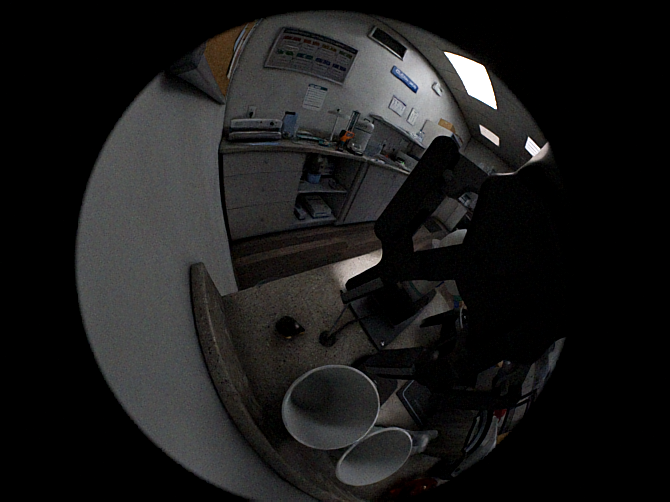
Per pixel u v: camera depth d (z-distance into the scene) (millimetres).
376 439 93
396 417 150
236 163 782
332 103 1071
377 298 276
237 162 780
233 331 185
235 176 851
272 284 252
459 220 3229
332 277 298
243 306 214
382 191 1716
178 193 112
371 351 225
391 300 249
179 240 115
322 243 1680
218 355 97
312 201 1756
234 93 593
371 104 1184
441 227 3475
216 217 524
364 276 88
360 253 1758
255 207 1147
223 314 179
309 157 1551
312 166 1594
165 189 77
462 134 2028
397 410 160
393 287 241
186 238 139
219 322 142
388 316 261
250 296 227
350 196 1573
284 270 1339
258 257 1338
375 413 84
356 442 63
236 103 692
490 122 818
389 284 77
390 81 886
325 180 1593
